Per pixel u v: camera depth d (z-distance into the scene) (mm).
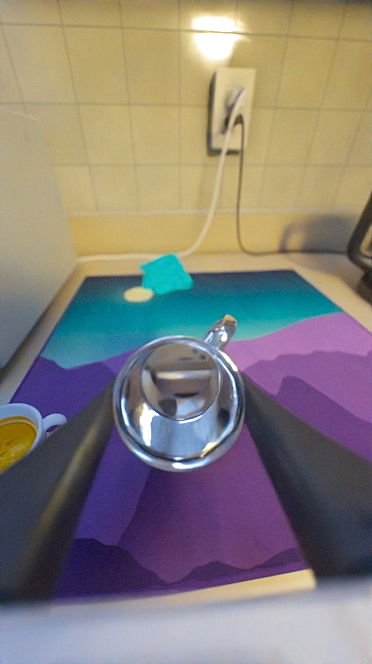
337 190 578
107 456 200
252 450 205
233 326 128
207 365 172
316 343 323
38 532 59
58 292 444
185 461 120
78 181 515
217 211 578
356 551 51
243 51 422
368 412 236
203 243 612
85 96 437
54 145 474
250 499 175
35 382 266
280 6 395
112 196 538
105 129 468
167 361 172
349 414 234
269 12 397
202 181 539
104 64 415
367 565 50
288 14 401
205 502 174
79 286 463
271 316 378
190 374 172
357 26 417
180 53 416
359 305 408
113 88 434
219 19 397
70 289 454
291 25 409
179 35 403
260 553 151
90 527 161
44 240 375
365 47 434
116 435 215
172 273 479
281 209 591
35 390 256
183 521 164
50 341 325
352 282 483
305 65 441
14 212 300
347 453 76
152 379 172
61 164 494
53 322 364
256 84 450
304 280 488
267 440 91
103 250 597
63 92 431
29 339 330
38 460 78
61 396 250
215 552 152
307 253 628
